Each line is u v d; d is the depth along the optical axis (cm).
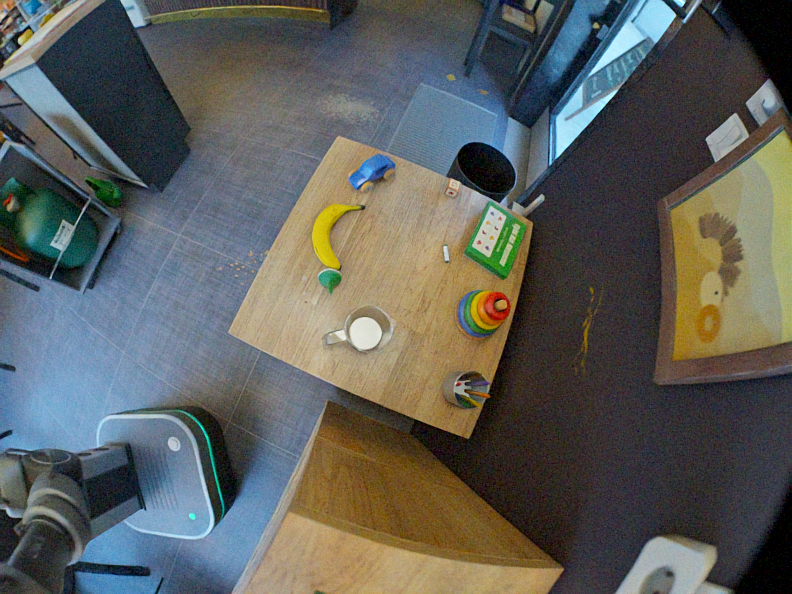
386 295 66.0
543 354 49.3
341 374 62.6
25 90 49.8
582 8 51.6
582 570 16.4
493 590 18.8
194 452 80.9
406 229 69.1
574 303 44.7
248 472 103.4
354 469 39.7
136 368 111.0
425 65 147.3
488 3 95.3
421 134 133.4
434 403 61.3
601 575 13.4
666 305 20.6
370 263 67.4
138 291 117.8
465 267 67.3
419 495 37.3
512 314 65.1
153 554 92.2
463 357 63.2
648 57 21.6
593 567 15.3
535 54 104.3
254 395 109.6
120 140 87.6
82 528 17.1
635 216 31.5
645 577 7.0
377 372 62.7
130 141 92.9
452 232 69.1
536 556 22.0
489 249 64.3
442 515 31.5
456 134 134.0
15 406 103.8
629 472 19.1
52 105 60.6
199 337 113.9
